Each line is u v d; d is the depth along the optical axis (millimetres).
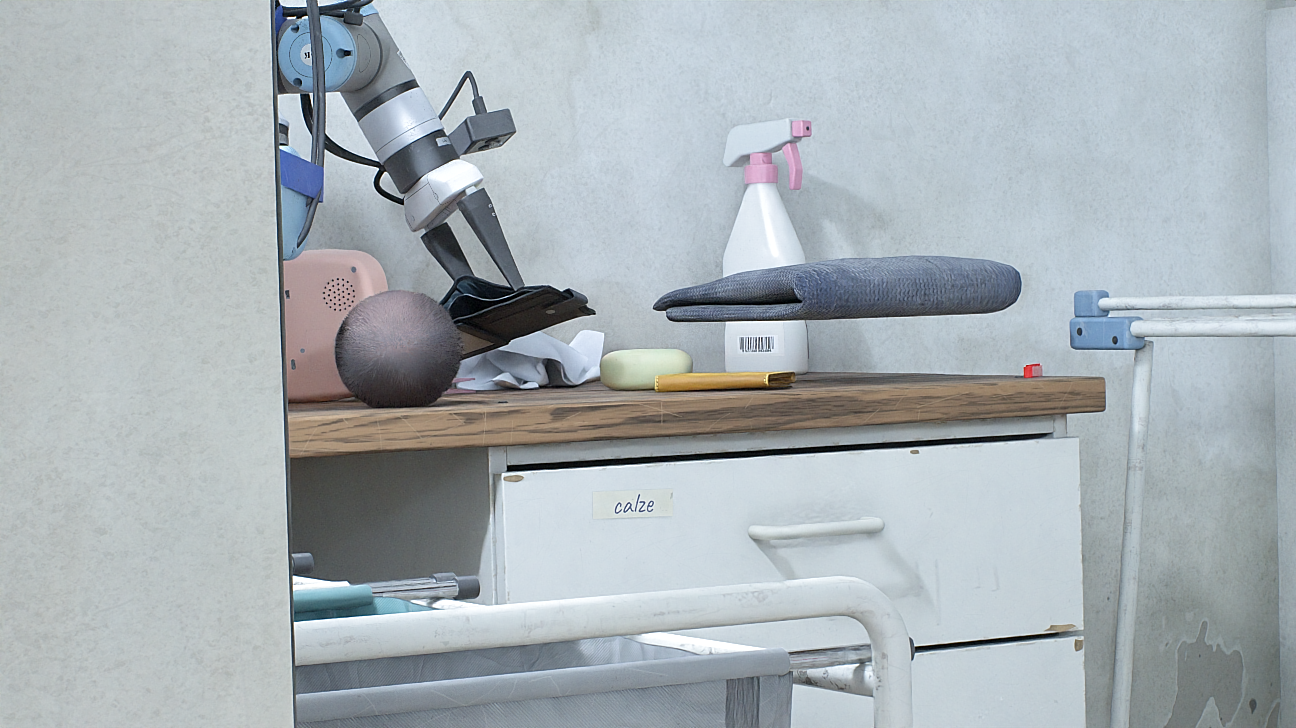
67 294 1118
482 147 2778
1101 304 2908
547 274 3096
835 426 2671
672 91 3166
